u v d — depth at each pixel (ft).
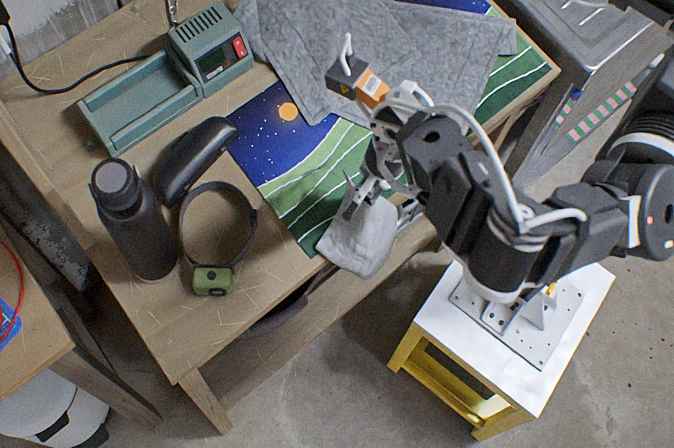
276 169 3.527
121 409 4.727
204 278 3.172
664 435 5.997
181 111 3.591
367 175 2.837
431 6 3.979
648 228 2.285
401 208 3.771
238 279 3.305
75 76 3.676
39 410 4.697
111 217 2.566
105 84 3.499
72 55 3.728
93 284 6.183
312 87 3.692
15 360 3.040
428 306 4.697
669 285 6.528
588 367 6.187
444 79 3.779
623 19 3.957
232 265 3.213
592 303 4.769
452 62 3.804
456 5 3.993
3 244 3.224
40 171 2.628
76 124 3.571
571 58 3.845
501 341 4.628
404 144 2.299
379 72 3.733
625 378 6.168
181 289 3.271
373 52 3.748
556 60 3.956
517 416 4.689
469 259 2.114
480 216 2.102
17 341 3.072
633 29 3.920
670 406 6.095
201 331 3.200
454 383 5.571
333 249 3.338
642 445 5.955
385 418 5.922
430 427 5.914
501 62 3.860
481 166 2.135
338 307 5.526
